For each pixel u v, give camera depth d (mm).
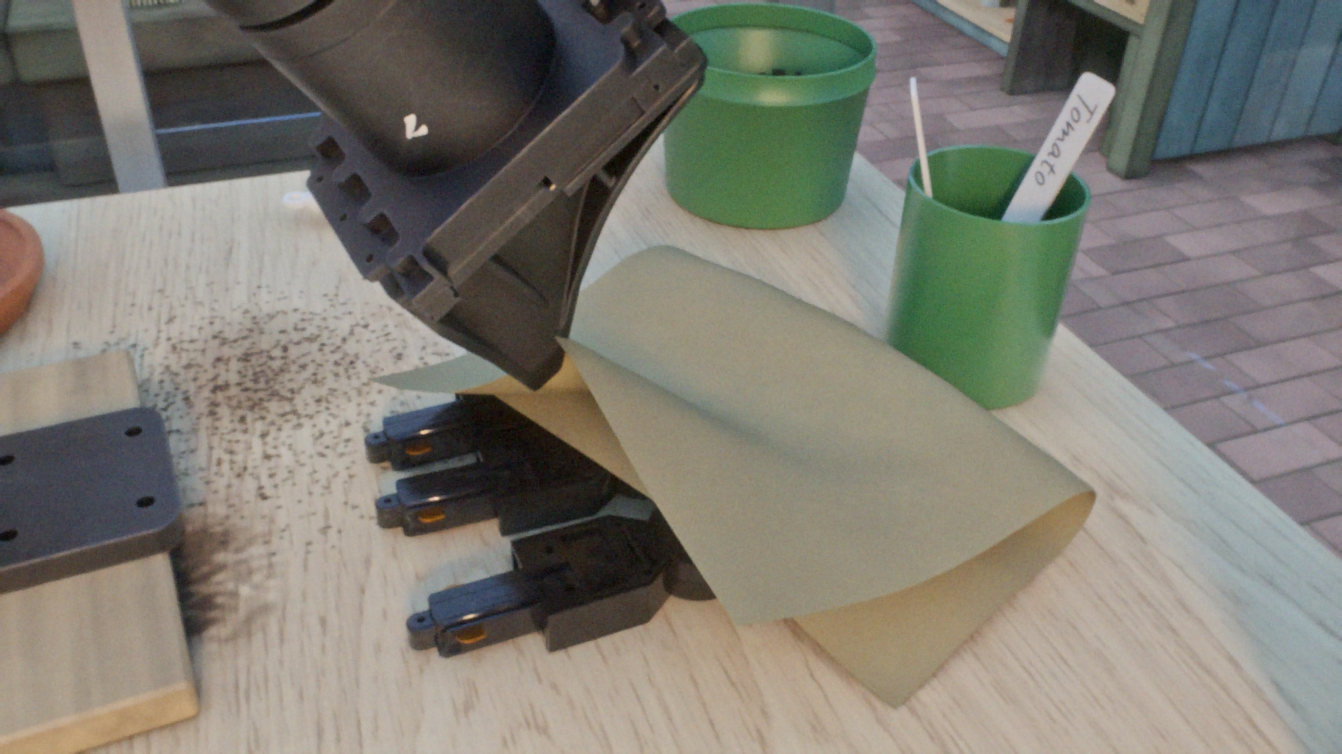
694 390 439
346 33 252
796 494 367
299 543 406
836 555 347
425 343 508
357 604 384
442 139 280
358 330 515
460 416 442
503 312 350
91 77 629
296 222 592
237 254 564
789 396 431
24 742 321
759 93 554
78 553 364
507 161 282
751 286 481
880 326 533
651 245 586
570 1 298
